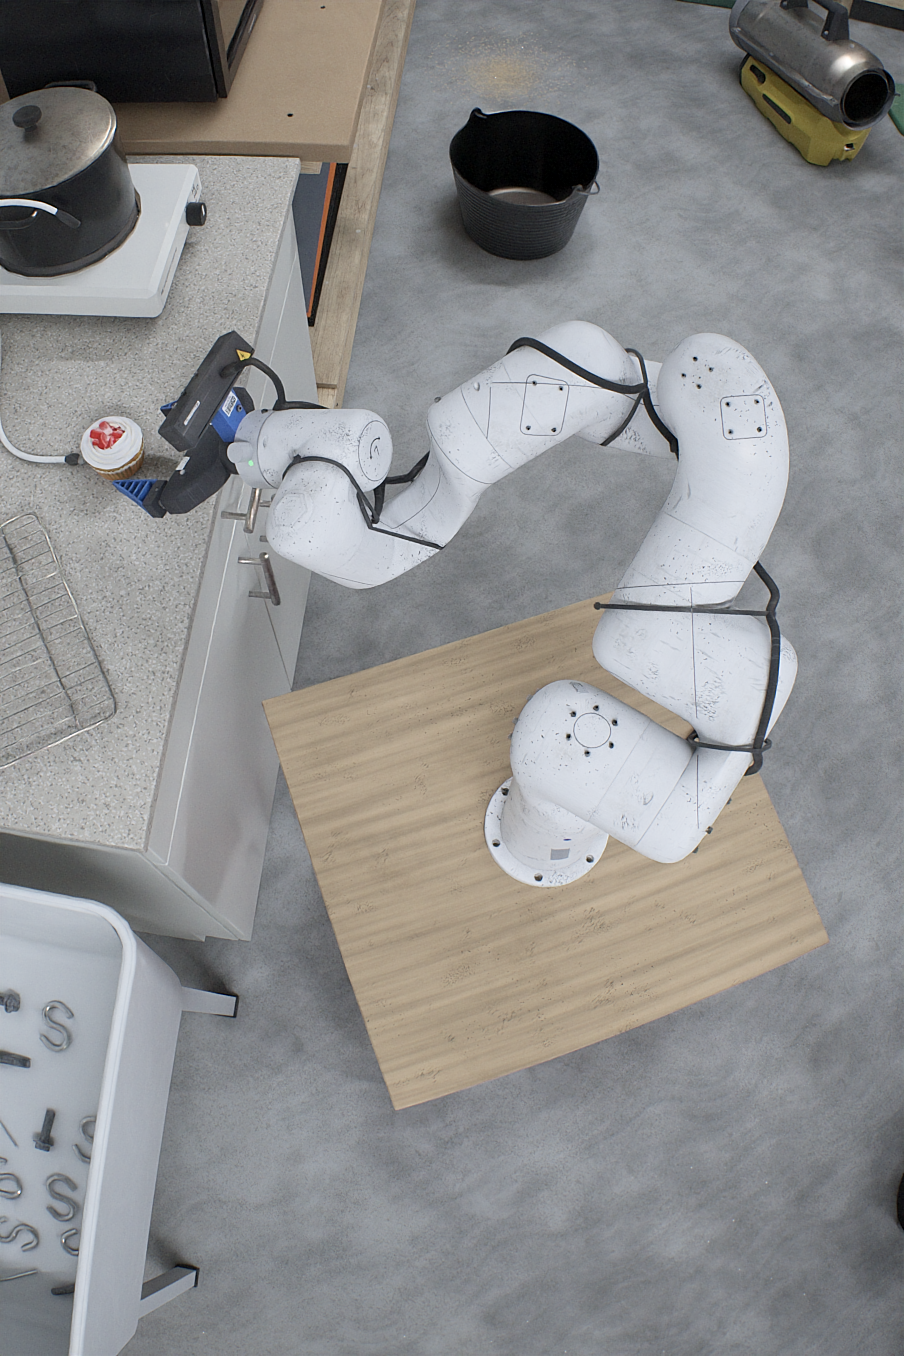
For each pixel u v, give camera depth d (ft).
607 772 2.588
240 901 5.064
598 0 9.690
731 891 3.396
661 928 3.354
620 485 7.029
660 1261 4.751
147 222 4.092
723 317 7.674
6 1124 3.754
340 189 7.405
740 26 8.362
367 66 4.855
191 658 3.780
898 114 8.734
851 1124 5.030
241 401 3.520
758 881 3.405
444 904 3.433
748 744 2.497
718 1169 4.995
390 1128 5.239
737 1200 4.889
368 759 3.678
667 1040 5.385
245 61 4.886
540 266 7.950
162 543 3.645
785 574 6.676
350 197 7.375
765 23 8.083
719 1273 4.670
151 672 3.427
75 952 4.062
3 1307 3.316
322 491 3.022
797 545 6.769
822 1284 4.537
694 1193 4.939
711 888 3.406
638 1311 4.602
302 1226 4.977
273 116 4.665
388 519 3.304
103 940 3.692
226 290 4.165
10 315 4.169
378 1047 3.218
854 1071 5.185
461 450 2.877
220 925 4.962
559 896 3.426
